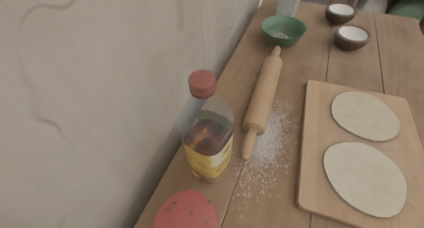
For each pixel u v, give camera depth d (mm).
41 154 212
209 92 243
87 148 267
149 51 328
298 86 601
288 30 743
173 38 383
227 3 602
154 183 494
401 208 367
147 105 367
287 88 597
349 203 375
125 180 372
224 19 619
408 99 558
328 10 767
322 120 497
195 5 425
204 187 428
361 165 418
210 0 486
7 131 177
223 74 643
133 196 417
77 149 252
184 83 486
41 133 205
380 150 444
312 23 813
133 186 405
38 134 203
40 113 199
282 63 616
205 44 537
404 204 376
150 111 383
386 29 772
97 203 318
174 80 435
